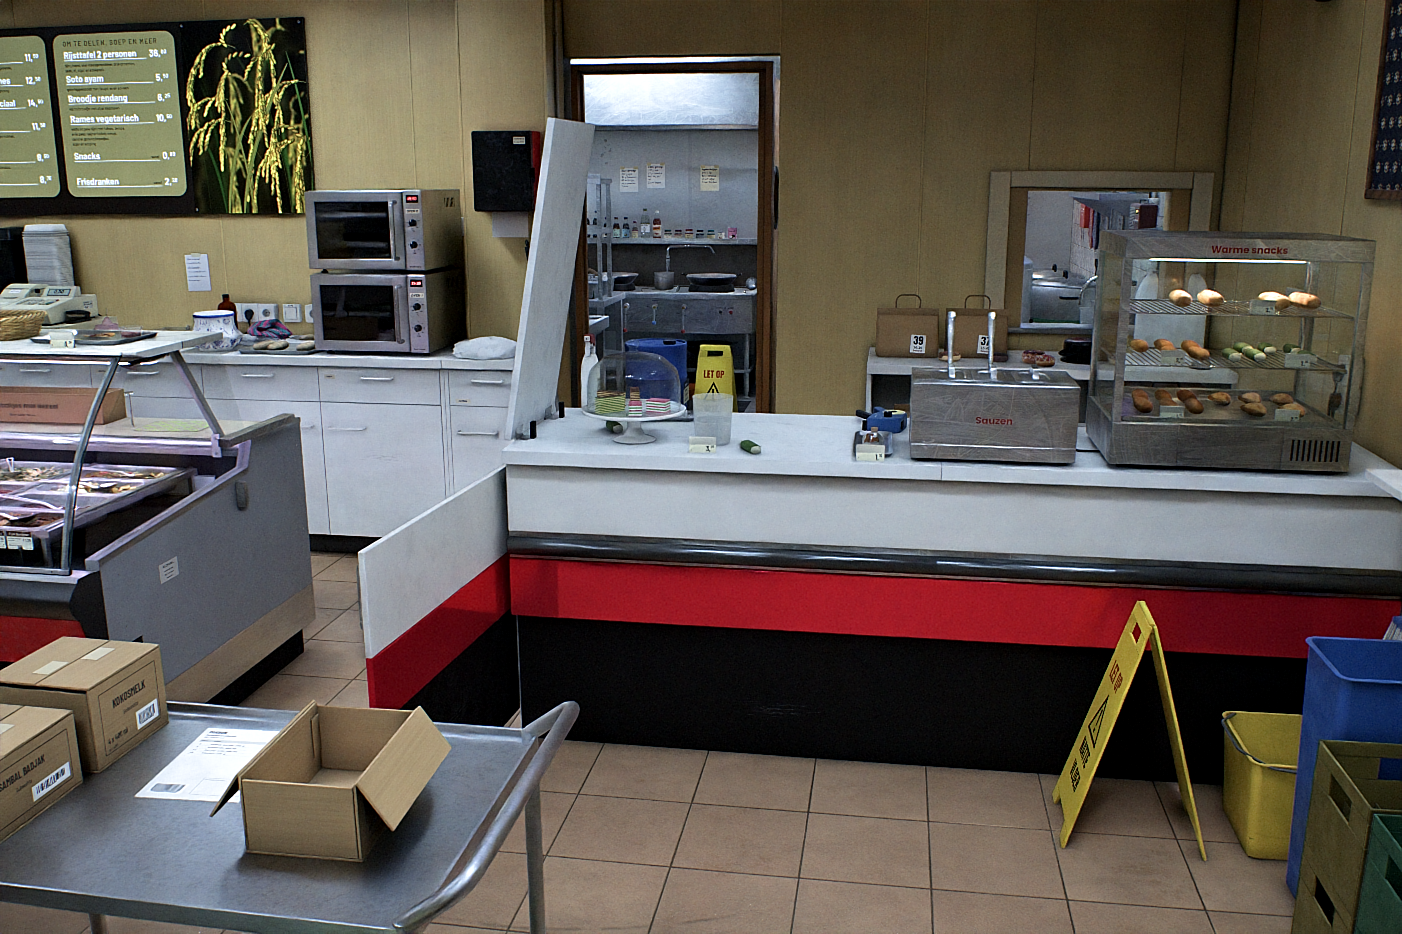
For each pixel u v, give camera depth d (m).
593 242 9.647
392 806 1.452
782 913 2.757
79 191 5.785
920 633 3.329
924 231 5.240
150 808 1.566
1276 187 4.282
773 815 3.184
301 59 5.467
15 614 3.042
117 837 1.495
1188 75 4.926
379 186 5.574
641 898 2.814
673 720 3.539
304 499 4.200
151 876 1.412
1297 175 4.057
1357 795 2.307
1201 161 4.996
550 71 5.120
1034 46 4.994
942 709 3.400
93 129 5.699
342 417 5.187
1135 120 4.998
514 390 3.422
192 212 5.725
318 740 1.650
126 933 2.664
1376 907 2.190
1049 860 2.966
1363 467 3.162
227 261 5.779
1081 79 4.994
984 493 3.215
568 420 3.771
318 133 5.560
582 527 3.417
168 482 3.693
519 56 5.039
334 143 5.559
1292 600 3.147
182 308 5.874
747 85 8.370
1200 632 3.206
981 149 5.123
